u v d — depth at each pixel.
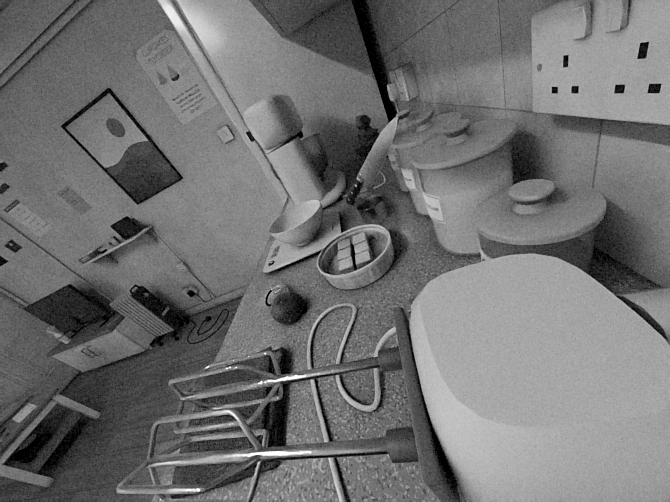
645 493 0.052
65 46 1.382
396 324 0.121
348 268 0.415
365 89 0.959
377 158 0.510
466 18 0.349
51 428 1.902
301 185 0.747
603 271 0.258
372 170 0.546
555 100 0.219
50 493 1.562
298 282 0.513
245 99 0.980
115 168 1.768
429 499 0.186
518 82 0.300
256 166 1.765
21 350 2.462
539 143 0.305
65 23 1.315
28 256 2.235
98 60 1.419
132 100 1.534
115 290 2.475
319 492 0.220
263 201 1.919
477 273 0.098
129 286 2.442
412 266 0.396
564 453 0.055
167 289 2.462
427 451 0.078
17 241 2.142
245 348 0.423
